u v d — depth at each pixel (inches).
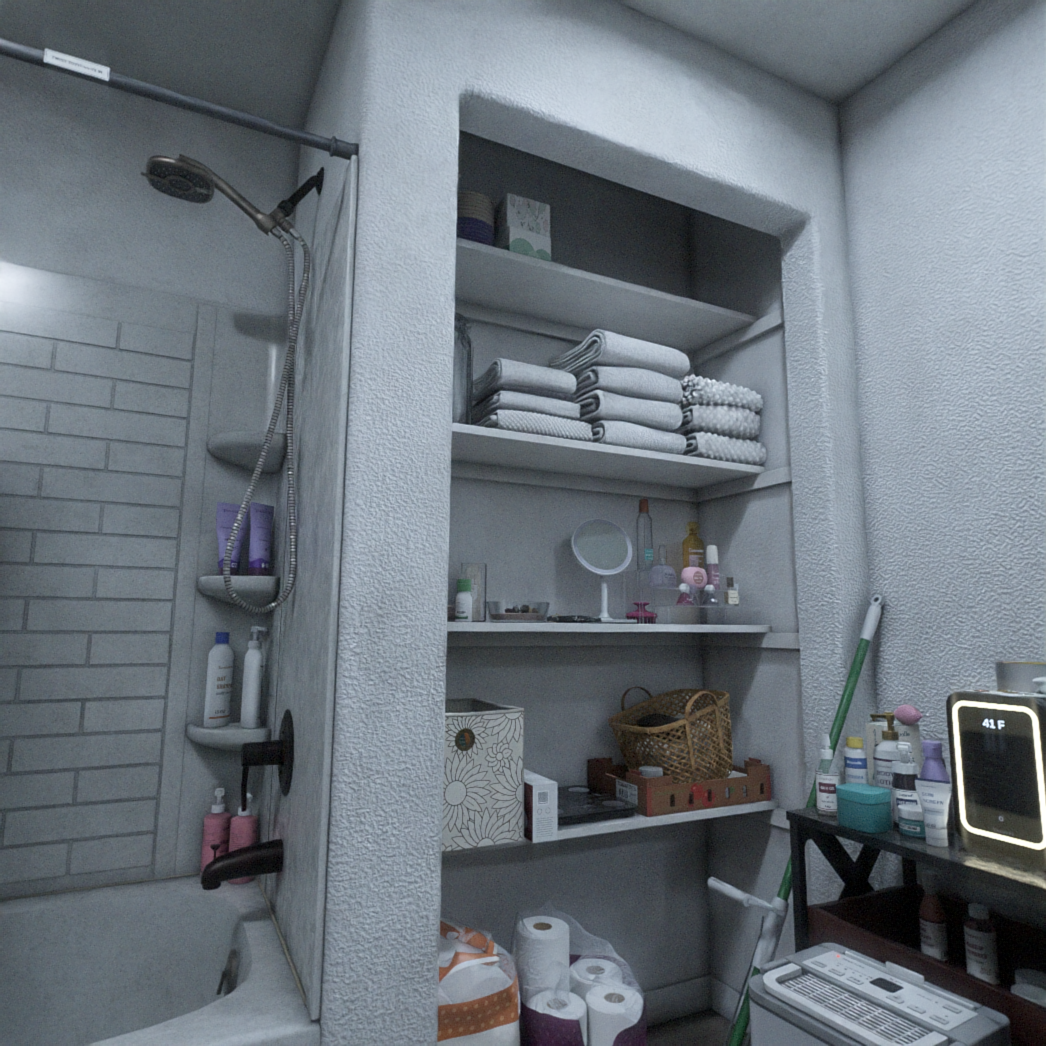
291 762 54.61
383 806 45.05
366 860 44.17
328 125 63.81
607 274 86.01
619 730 73.38
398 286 50.02
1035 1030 40.09
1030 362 56.50
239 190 76.88
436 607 48.29
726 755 73.24
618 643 79.17
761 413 79.35
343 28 60.50
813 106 73.33
